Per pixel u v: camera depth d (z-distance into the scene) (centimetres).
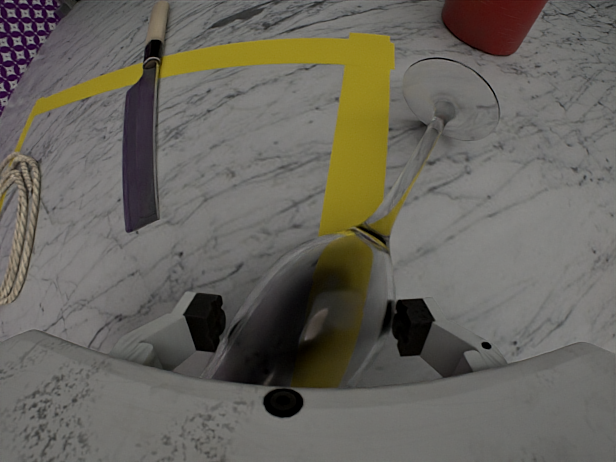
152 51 18.5
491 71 15.1
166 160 17.1
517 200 13.2
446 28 16.5
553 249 12.2
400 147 14.8
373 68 16.3
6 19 23.6
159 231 16.0
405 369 12.4
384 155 14.8
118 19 25.6
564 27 15.2
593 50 14.3
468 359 6.2
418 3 17.5
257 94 17.0
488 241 13.0
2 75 27.6
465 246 13.2
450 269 13.1
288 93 16.7
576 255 11.7
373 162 14.8
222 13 20.5
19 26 26.8
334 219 14.5
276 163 15.7
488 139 14.2
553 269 11.9
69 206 18.3
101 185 17.9
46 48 31.8
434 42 16.3
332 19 18.0
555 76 14.3
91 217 17.4
